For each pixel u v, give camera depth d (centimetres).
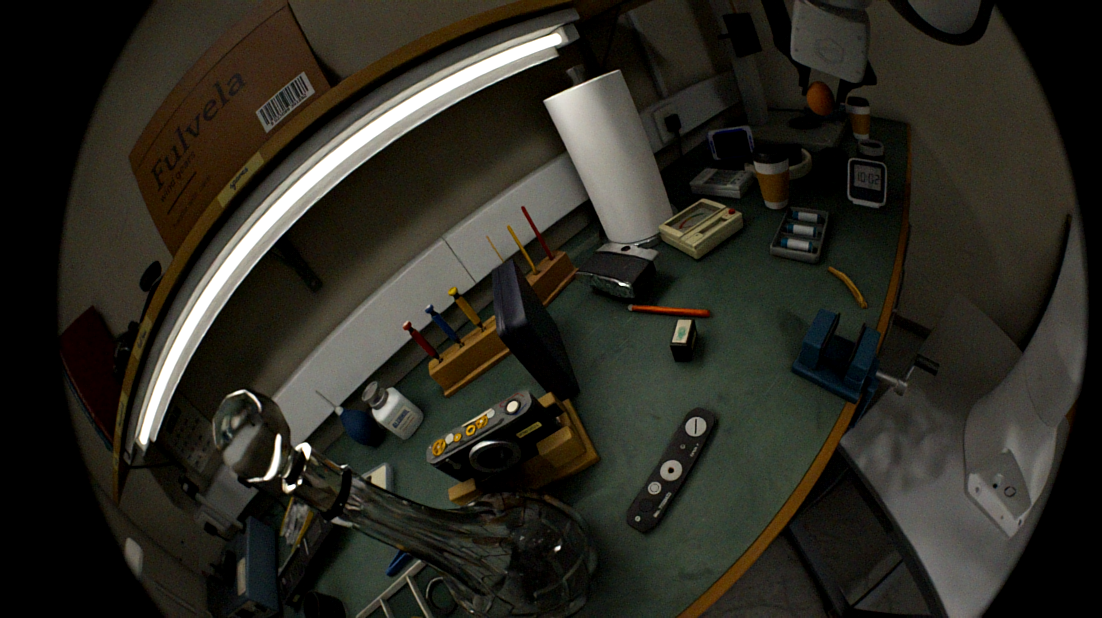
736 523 20.5
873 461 22.4
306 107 20.6
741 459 24.6
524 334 31.9
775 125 68.2
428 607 22.1
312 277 43.8
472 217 54.3
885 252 30.2
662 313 42.4
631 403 34.7
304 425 45.2
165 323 15.5
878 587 27.6
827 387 24.1
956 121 30.0
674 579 19.0
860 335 21.5
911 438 20.6
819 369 25.4
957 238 48.3
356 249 47.8
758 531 19.0
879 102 51.8
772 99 84.7
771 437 24.5
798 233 40.1
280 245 38.7
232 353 36.7
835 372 24.1
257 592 18.6
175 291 16.8
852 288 29.5
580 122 43.1
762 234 44.9
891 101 47.8
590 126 43.2
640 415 33.1
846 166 41.4
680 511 23.6
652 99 70.8
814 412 23.8
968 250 45.2
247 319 37.9
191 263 17.8
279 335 42.7
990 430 9.7
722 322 37.1
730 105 81.0
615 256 48.3
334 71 34.2
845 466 26.0
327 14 28.0
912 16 5.5
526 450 30.7
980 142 24.7
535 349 33.3
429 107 32.8
